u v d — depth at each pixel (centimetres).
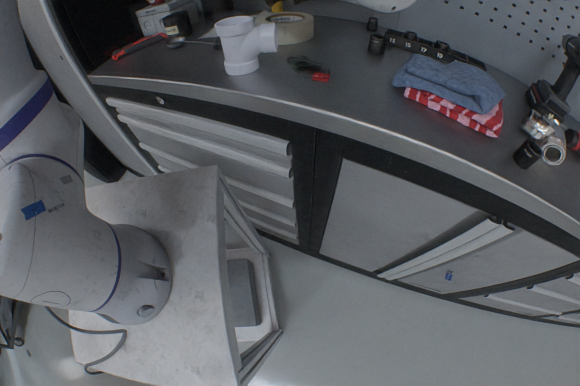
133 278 26.5
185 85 35.0
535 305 60.4
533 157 23.1
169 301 32.1
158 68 38.7
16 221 9.7
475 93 24.5
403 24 45.1
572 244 25.6
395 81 31.4
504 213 30.5
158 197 41.6
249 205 78.1
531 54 32.1
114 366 24.1
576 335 66.6
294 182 52.1
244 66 33.3
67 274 15.2
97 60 43.5
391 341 91.2
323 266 111.3
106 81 42.6
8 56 7.1
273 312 88.1
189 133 51.3
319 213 61.6
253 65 34.1
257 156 48.5
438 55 38.3
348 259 92.0
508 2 24.3
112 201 41.0
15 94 10.9
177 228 38.5
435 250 50.9
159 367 25.7
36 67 47.2
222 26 26.0
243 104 34.6
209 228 38.7
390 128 28.5
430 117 29.9
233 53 30.9
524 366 68.6
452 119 30.0
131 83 39.9
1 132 10.7
